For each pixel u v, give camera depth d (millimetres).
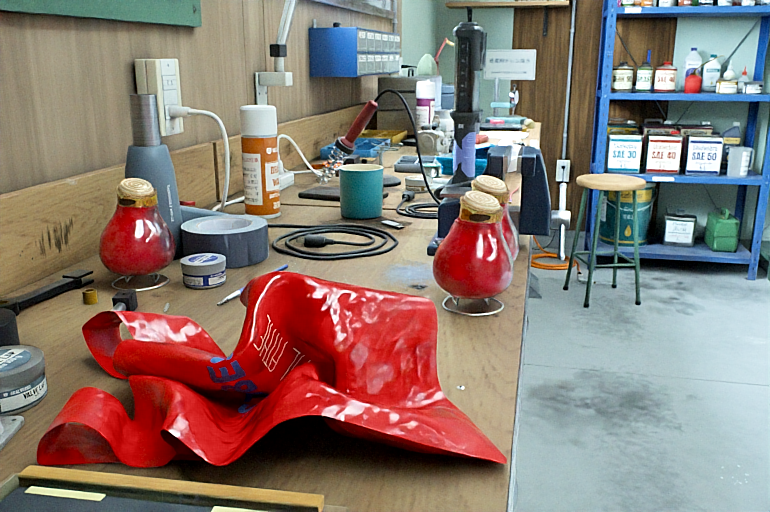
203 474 499
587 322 3202
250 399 601
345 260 1023
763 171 3645
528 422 2327
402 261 1018
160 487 438
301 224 1242
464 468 506
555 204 4358
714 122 4038
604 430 2276
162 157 984
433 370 620
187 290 892
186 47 1318
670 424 2313
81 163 1035
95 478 447
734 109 3997
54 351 707
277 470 504
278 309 570
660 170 3792
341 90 2342
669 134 3830
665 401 2468
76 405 522
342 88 2352
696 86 3677
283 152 1791
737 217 4134
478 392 621
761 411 2397
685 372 2694
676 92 3803
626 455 2133
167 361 557
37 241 923
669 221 4000
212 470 504
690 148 3737
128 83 1141
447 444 487
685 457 2122
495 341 732
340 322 558
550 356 2839
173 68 1186
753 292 3609
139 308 828
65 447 529
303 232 1186
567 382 2612
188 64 1329
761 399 2481
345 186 1269
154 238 879
